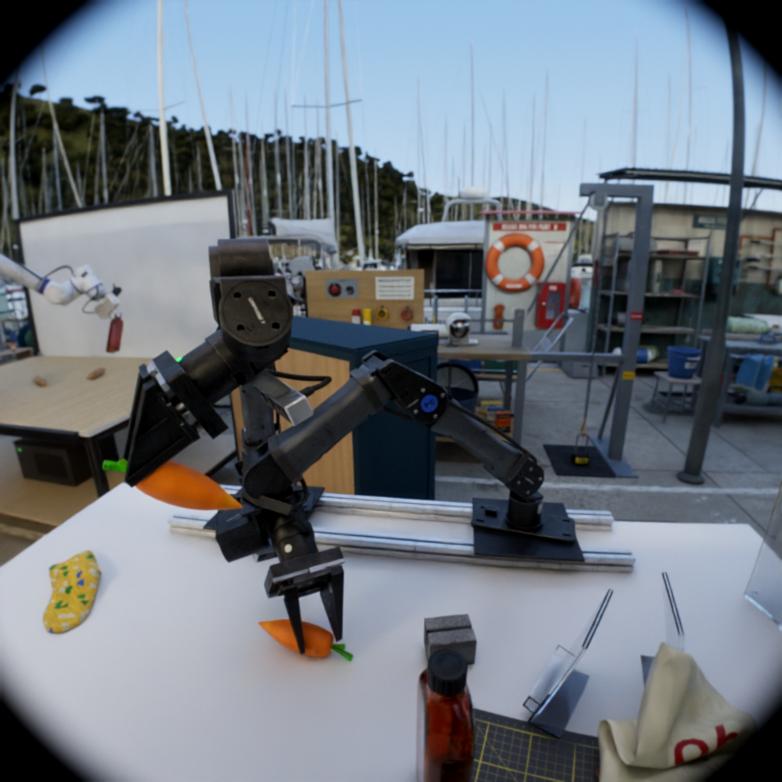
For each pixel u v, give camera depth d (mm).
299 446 585
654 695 384
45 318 3060
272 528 611
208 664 554
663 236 5186
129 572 729
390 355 1678
